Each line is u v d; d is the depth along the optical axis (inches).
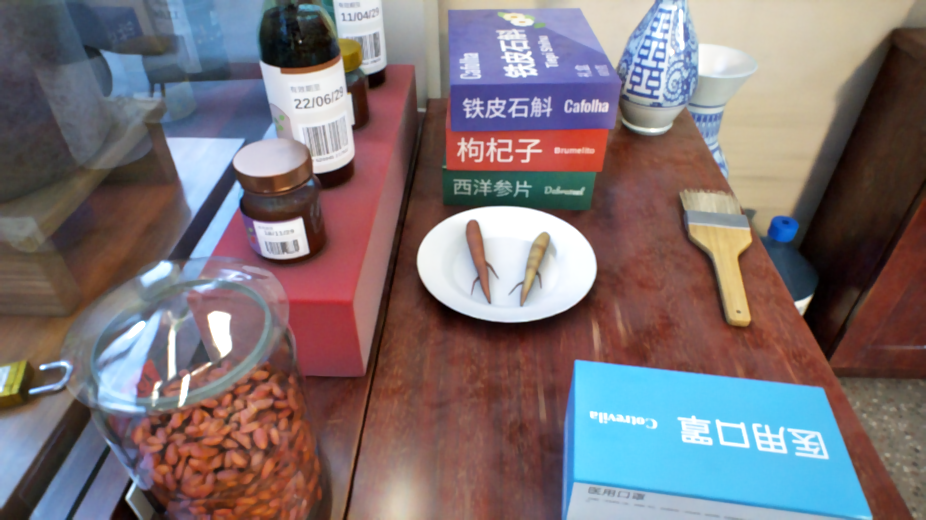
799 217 60.34
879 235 49.95
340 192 25.03
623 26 49.13
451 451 20.08
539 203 30.71
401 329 24.40
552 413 21.23
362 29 30.44
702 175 33.33
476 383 22.27
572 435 17.25
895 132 48.28
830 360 56.93
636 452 16.28
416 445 20.26
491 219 29.16
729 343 23.74
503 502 18.69
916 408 57.77
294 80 21.78
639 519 16.49
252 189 19.36
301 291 20.37
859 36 48.87
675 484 15.56
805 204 59.33
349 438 20.48
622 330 24.30
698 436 16.66
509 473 19.45
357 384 22.26
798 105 52.83
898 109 47.99
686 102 35.10
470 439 20.43
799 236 61.83
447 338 24.01
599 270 27.17
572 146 28.47
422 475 19.41
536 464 19.70
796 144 55.23
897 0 47.02
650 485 15.54
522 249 28.04
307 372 22.35
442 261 26.95
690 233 28.56
